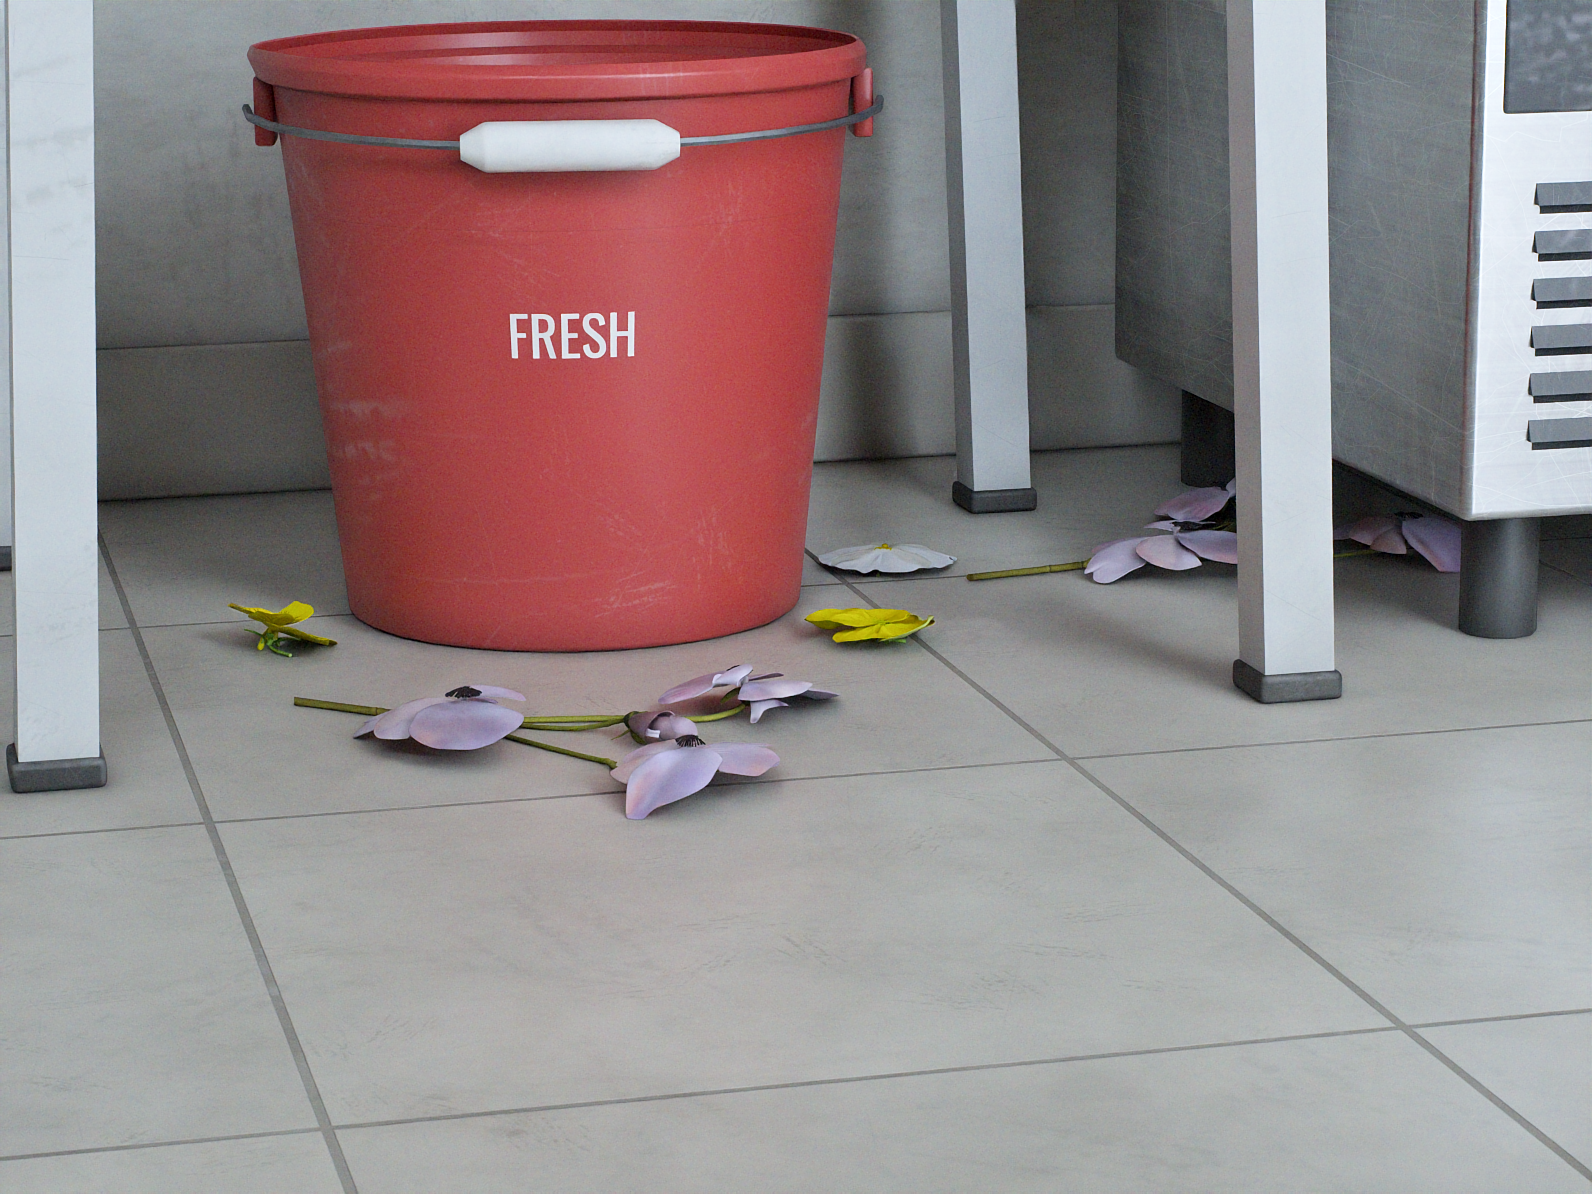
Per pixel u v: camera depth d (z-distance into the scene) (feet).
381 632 5.626
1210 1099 3.675
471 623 5.494
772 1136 3.587
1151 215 6.530
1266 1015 3.914
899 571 5.937
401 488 5.487
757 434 5.513
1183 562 5.883
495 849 4.522
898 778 4.815
